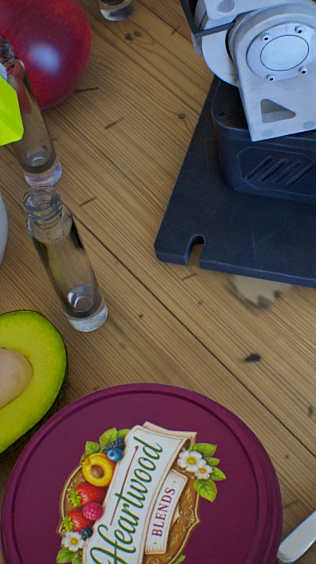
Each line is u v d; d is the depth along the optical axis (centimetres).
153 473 41.8
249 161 58.5
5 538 41.0
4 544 41.6
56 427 43.5
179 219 60.7
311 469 52.6
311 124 55.0
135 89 67.8
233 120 56.6
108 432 43.0
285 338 56.7
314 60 50.7
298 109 53.8
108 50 70.0
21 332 55.6
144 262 60.6
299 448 53.3
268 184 59.8
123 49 69.8
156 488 41.4
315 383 55.1
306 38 49.4
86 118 67.1
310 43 49.7
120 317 58.9
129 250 61.2
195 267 59.9
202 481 41.3
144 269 60.4
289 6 48.5
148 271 60.3
